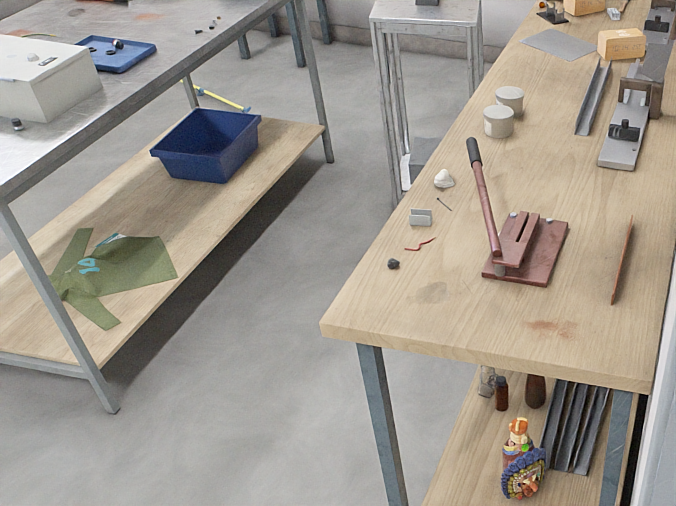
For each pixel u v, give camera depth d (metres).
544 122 2.185
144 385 2.566
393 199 3.284
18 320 2.469
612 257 1.727
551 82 2.384
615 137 2.099
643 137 2.156
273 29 4.701
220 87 4.196
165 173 3.160
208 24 2.678
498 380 2.252
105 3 2.760
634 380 1.451
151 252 2.766
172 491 2.266
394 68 3.213
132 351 2.679
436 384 2.652
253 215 3.326
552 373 1.481
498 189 1.908
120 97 2.245
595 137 2.138
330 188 3.521
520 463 1.975
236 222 2.958
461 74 4.507
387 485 1.941
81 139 2.105
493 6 4.424
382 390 1.691
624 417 1.589
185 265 2.727
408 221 1.782
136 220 2.907
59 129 2.089
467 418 2.307
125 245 2.733
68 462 2.319
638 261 1.722
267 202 3.406
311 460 2.380
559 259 1.709
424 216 1.753
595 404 2.378
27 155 1.983
